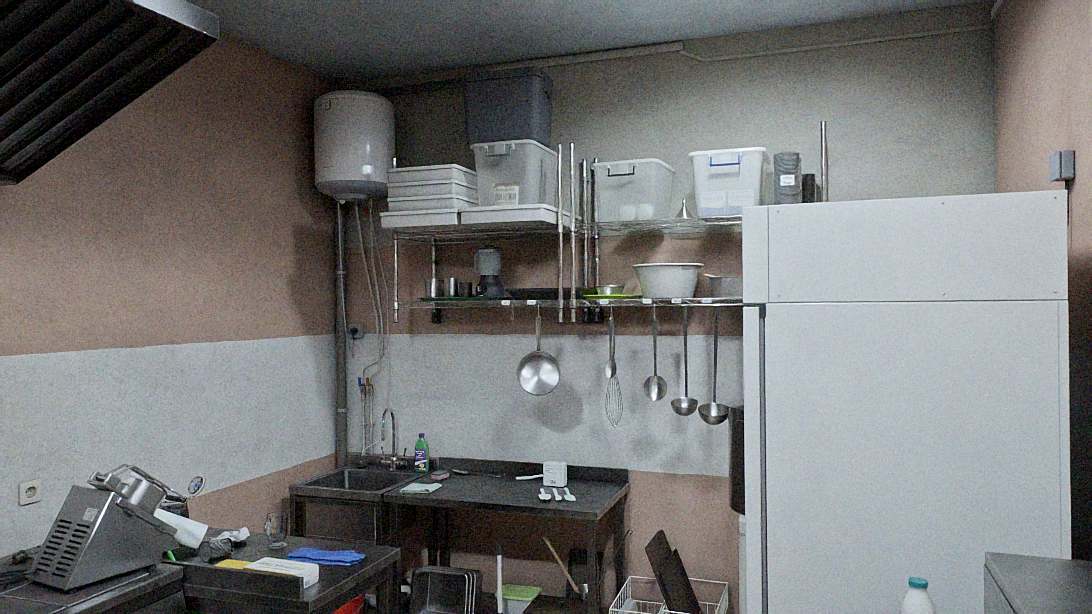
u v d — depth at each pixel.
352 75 4.665
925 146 3.711
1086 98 2.360
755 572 2.378
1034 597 1.736
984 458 2.167
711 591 4.066
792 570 2.341
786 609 2.348
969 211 2.176
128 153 3.390
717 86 4.039
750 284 2.377
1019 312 2.136
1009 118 3.316
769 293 2.359
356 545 3.130
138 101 3.442
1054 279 2.109
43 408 3.016
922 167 3.716
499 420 4.469
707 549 4.071
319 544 3.149
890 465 2.248
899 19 3.747
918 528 2.225
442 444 4.595
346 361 4.817
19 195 2.935
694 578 4.095
